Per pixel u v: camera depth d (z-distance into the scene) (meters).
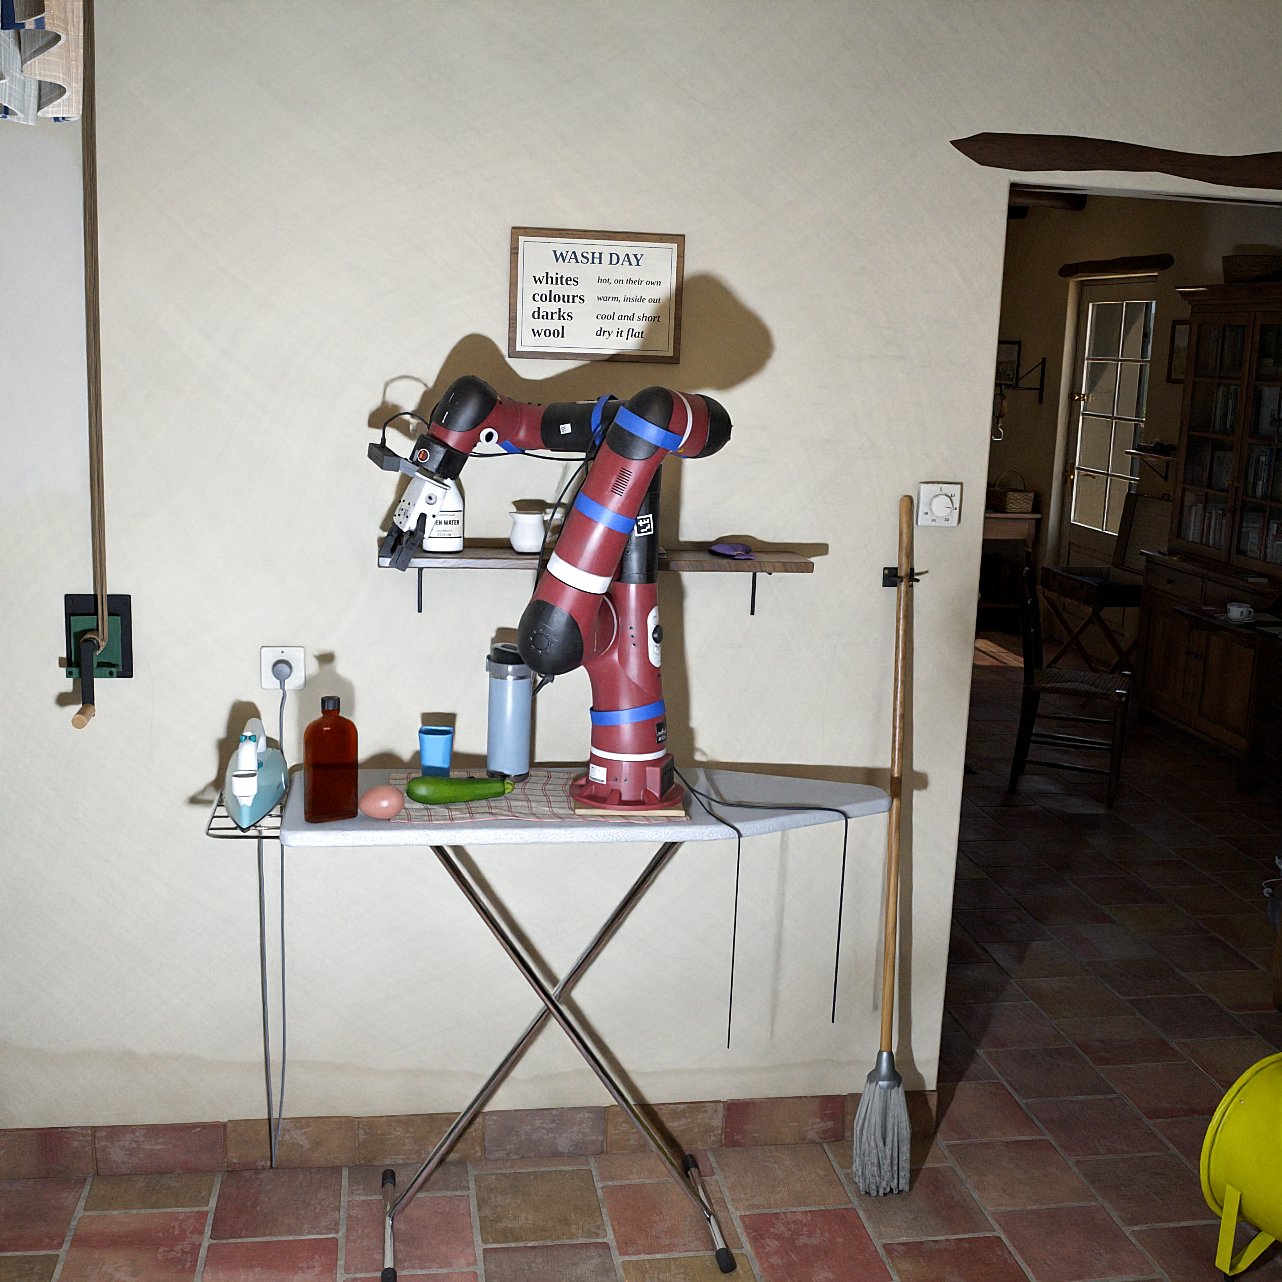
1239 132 2.995
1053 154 2.937
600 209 2.827
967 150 2.914
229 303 2.754
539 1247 2.860
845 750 3.120
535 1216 2.962
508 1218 2.951
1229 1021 3.951
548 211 2.812
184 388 2.770
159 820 2.920
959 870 5.053
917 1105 3.301
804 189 2.880
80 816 2.894
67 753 2.867
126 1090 3.017
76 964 2.950
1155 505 7.724
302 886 2.992
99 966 2.958
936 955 3.247
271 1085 3.064
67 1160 3.014
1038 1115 3.429
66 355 2.726
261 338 2.775
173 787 2.912
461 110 2.752
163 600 2.840
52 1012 2.961
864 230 2.914
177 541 2.822
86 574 2.807
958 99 2.893
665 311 2.872
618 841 2.599
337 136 2.727
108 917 2.942
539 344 2.846
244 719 2.908
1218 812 5.806
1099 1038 3.830
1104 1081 3.601
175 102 2.671
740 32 2.803
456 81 2.741
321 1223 2.906
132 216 2.697
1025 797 5.916
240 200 2.722
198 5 2.645
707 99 2.818
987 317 2.987
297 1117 3.085
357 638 2.913
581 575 2.434
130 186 2.687
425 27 2.714
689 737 3.060
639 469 2.388
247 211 2.727
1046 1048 3.766
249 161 2.711
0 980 2.932
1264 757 5.937
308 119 2.713
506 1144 3.161
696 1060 3.205
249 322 2.766
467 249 2.803
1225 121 2.986
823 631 3.061
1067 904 4.771
